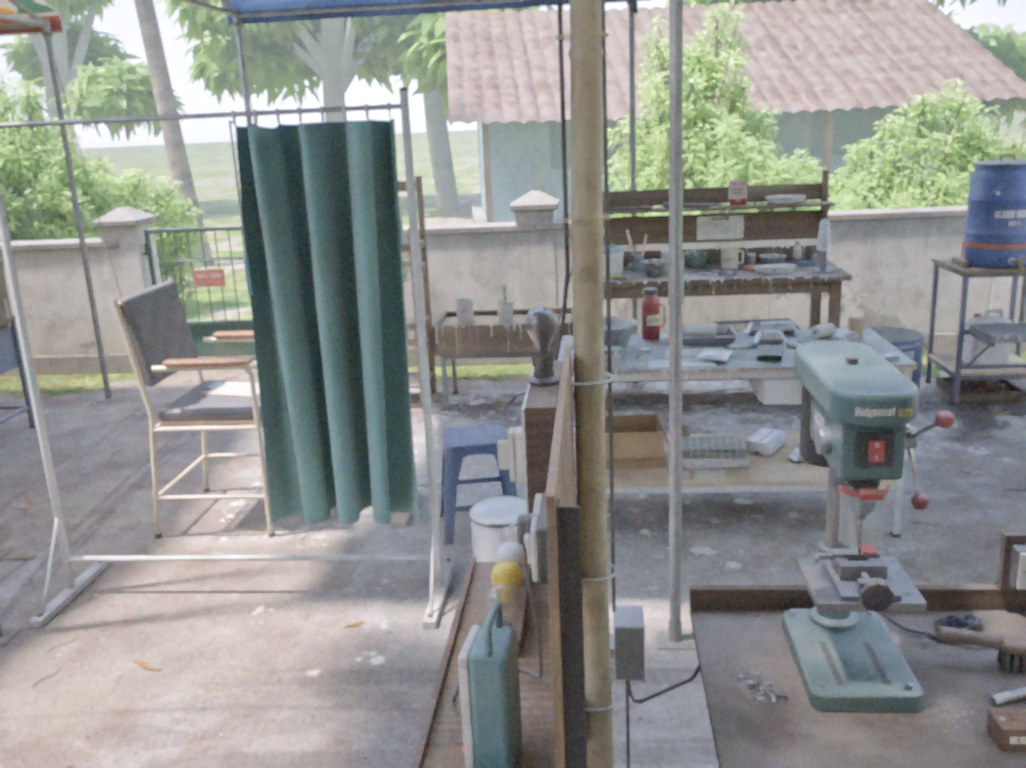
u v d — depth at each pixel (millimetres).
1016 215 5485
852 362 1662
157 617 3686
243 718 3021
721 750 1537
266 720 3005
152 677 3275
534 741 1395
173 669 3319
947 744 1526
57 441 5929
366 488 3750
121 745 2914
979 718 1586
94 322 6679
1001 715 1528
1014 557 1846
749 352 4155
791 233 6129
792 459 4308
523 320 6231
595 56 1712
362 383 3645
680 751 2768
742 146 8288
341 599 3759
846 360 1670
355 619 3600
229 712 3056
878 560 1653
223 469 5290
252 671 3283
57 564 4192
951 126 8528
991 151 8418
